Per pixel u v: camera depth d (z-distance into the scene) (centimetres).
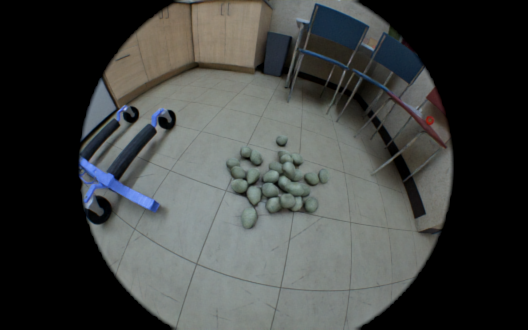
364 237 48.2
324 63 150.6
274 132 80.5
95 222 25.6
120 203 37.8
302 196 54.1
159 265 30.4
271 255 40.6
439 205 41.3
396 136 85.7
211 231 42.0
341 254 43.0
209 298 28.4
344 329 23.5
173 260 32.9
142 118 70.7
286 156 56.8
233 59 131.1
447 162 40.4
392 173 80.7
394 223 54.2
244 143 70.4
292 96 121.9
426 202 51.8
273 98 110.9
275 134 79.4
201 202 47.6
